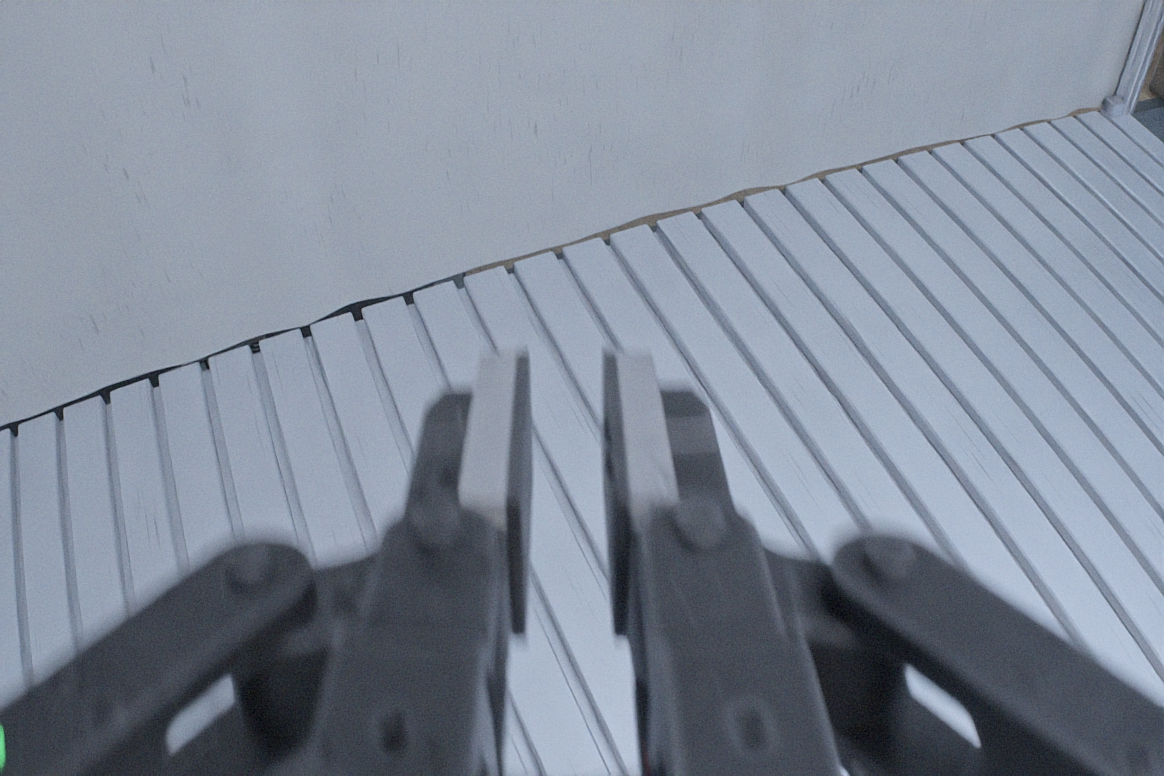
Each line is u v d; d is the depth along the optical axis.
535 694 0.548
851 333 0.734
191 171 0.605
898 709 0.096
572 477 0.646
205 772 0.090
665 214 2.018
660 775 0.072
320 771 0.064
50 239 0.591
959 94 0.848
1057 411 0.674
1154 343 0.717
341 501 0.636
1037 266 0.775
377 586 0.089
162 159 0.587
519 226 0.762
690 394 0.129
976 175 0.856
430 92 0.639
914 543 0.094
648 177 0.784
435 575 0.090
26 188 0.555
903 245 0.791
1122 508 0.616
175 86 0.555
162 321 0.680
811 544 0.612
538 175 0.731
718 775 0.064
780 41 0.725
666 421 0.124
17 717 0.071
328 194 0.671
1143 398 0.680
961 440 0.659
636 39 0.676
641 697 0.102
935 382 0.694
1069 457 0.648
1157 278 0.768
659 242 0.794
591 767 0.518
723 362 0.709
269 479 0.647
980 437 0.660
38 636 0.564
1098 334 0.724
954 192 0.838
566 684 0.551
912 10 0.747
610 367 0.128
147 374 0.890
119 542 0.624
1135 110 2.332
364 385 0.700
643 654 0.101
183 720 0.078
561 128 0.705
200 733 0.095
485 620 0.085
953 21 0.775
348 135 0.638
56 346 0.654
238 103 0.579
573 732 0.532
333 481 0.646
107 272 0.632
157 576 0.597
